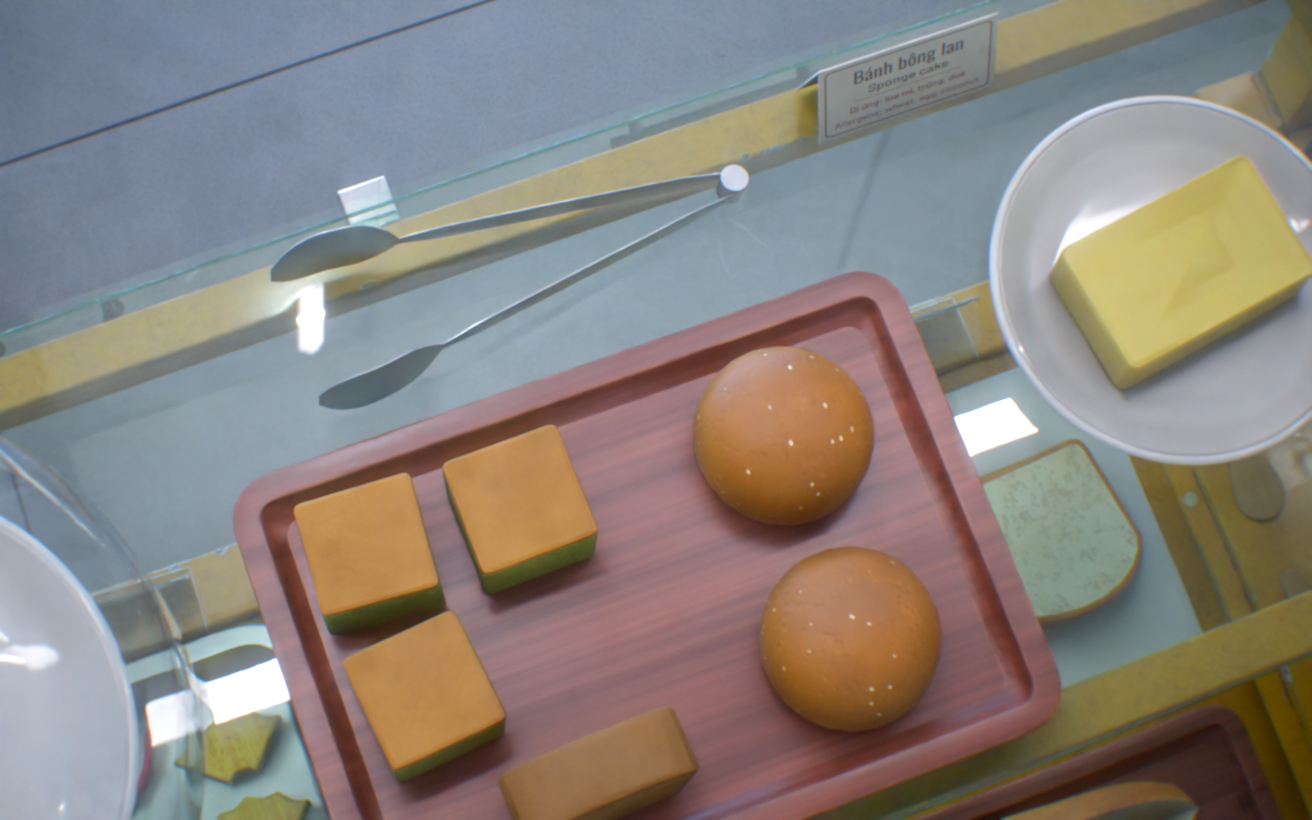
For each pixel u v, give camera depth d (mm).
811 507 1047
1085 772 1509
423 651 1018
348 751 1042
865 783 1030
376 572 1028
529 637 1059
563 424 1088
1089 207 1124
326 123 2596
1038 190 1120
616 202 1125
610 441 1086
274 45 2623
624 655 1057
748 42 2624
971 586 1065
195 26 2630
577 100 2603
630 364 1086
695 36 2626
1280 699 1514
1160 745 1515
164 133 2593
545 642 1059
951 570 1068
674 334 1090
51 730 1051
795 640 1018
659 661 1056
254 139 2590
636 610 1063
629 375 1085
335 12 2635
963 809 1503
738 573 1068
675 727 1000
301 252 1089
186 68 2615
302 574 1068
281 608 1053
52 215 2565
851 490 1056
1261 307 1089
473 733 1008
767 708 1050
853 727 1026
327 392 1070
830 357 1097
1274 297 1083
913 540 1072
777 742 1045
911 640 1016
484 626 1061
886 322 1092
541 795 985
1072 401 1088
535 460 1042
